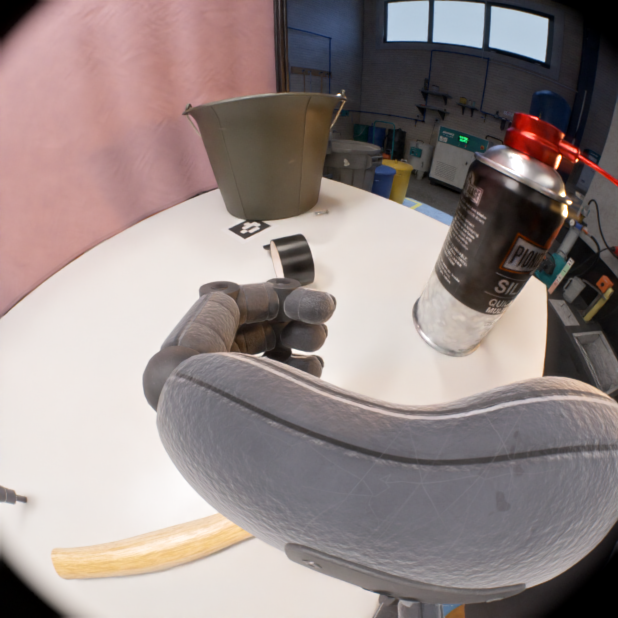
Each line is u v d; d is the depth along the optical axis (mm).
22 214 234
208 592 70
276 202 401
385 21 2031
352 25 2234
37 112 149
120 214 439
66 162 270
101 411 171
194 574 80
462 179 2693
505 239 124
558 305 859
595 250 765
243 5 267
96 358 216
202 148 509
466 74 1943
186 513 119
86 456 132
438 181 3017
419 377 209
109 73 220
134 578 60
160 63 282
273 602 70
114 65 214
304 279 269
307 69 2527
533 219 102
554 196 84
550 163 83
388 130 3324
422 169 3261
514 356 213
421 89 2662
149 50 240
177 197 536
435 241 389
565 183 1654
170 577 72
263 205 402
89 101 228
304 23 1883
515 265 129
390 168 1966
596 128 855
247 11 287
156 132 392
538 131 77
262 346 102
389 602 51
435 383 203
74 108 211
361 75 3184
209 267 337
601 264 728
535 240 110
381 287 301
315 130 323
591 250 812
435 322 218
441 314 207
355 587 79
